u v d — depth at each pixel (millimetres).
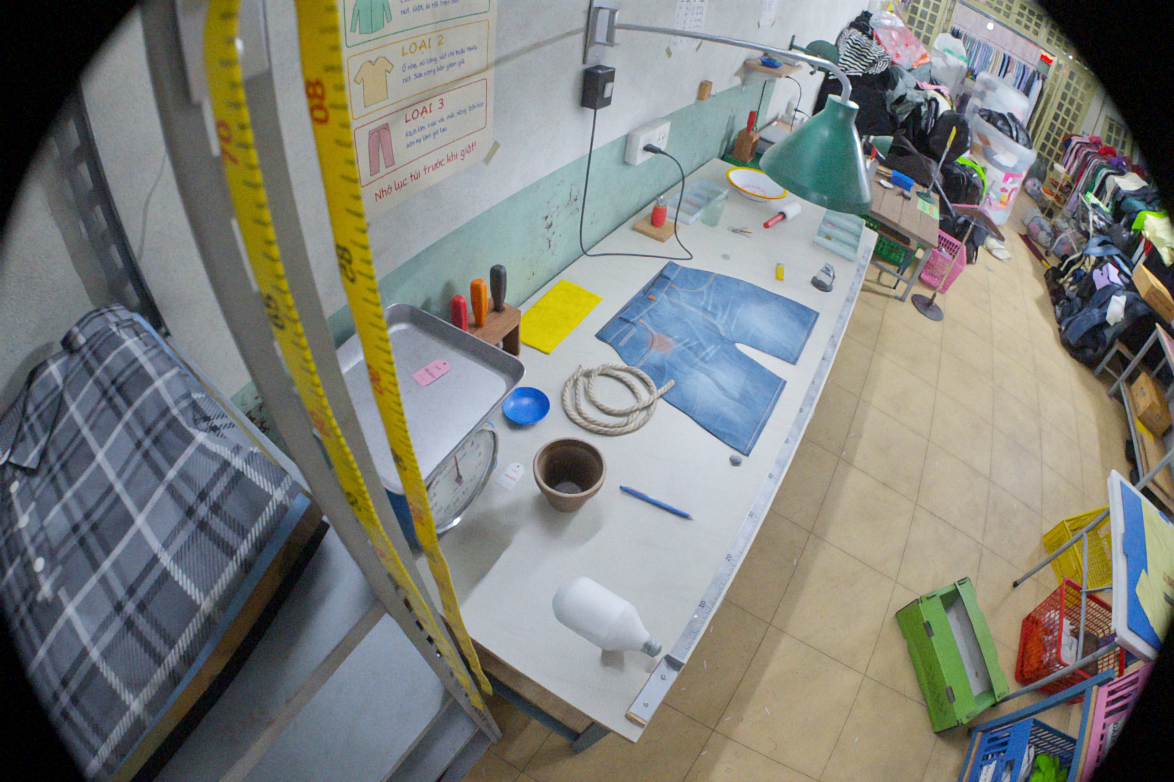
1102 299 2661
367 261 136
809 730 1409
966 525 1918
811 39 2275
